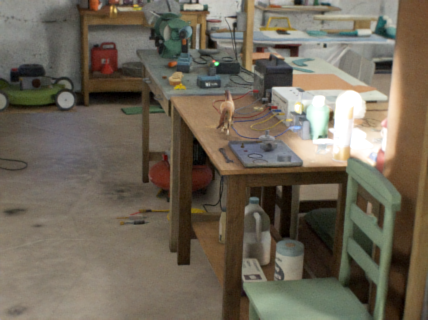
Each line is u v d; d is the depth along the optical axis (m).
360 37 5.857
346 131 3.133
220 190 5.138
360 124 4.026
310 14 8.240
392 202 2.664
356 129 3.856
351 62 7.425
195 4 7.473
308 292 3.051
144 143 5.509
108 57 7.803
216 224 4.307
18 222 4.875
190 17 7.465
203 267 4.338
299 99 3.546
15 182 5.550
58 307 3.881
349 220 3.062
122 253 4.486
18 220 4.905
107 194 5.365
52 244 4.580
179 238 4.306
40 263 4.340
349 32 5.841
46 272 4.238
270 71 3.962
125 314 3.831
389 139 3.106
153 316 3.819
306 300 2.990
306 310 2.916
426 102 2.793
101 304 3.920
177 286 4.120
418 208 2.587
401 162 3.009
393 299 3.119
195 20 7.481
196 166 5.215
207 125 3.631
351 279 3.916
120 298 3.983
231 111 3.456
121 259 4.412
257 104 4.024
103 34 7.947
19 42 7.833
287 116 3.632
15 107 7.475
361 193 3.510
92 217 4.977
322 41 5.748
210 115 3.799
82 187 5.483
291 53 8.232
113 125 6.977
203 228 4.251
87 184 5.542
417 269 2.631
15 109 7.405
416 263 2.623
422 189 2.555
